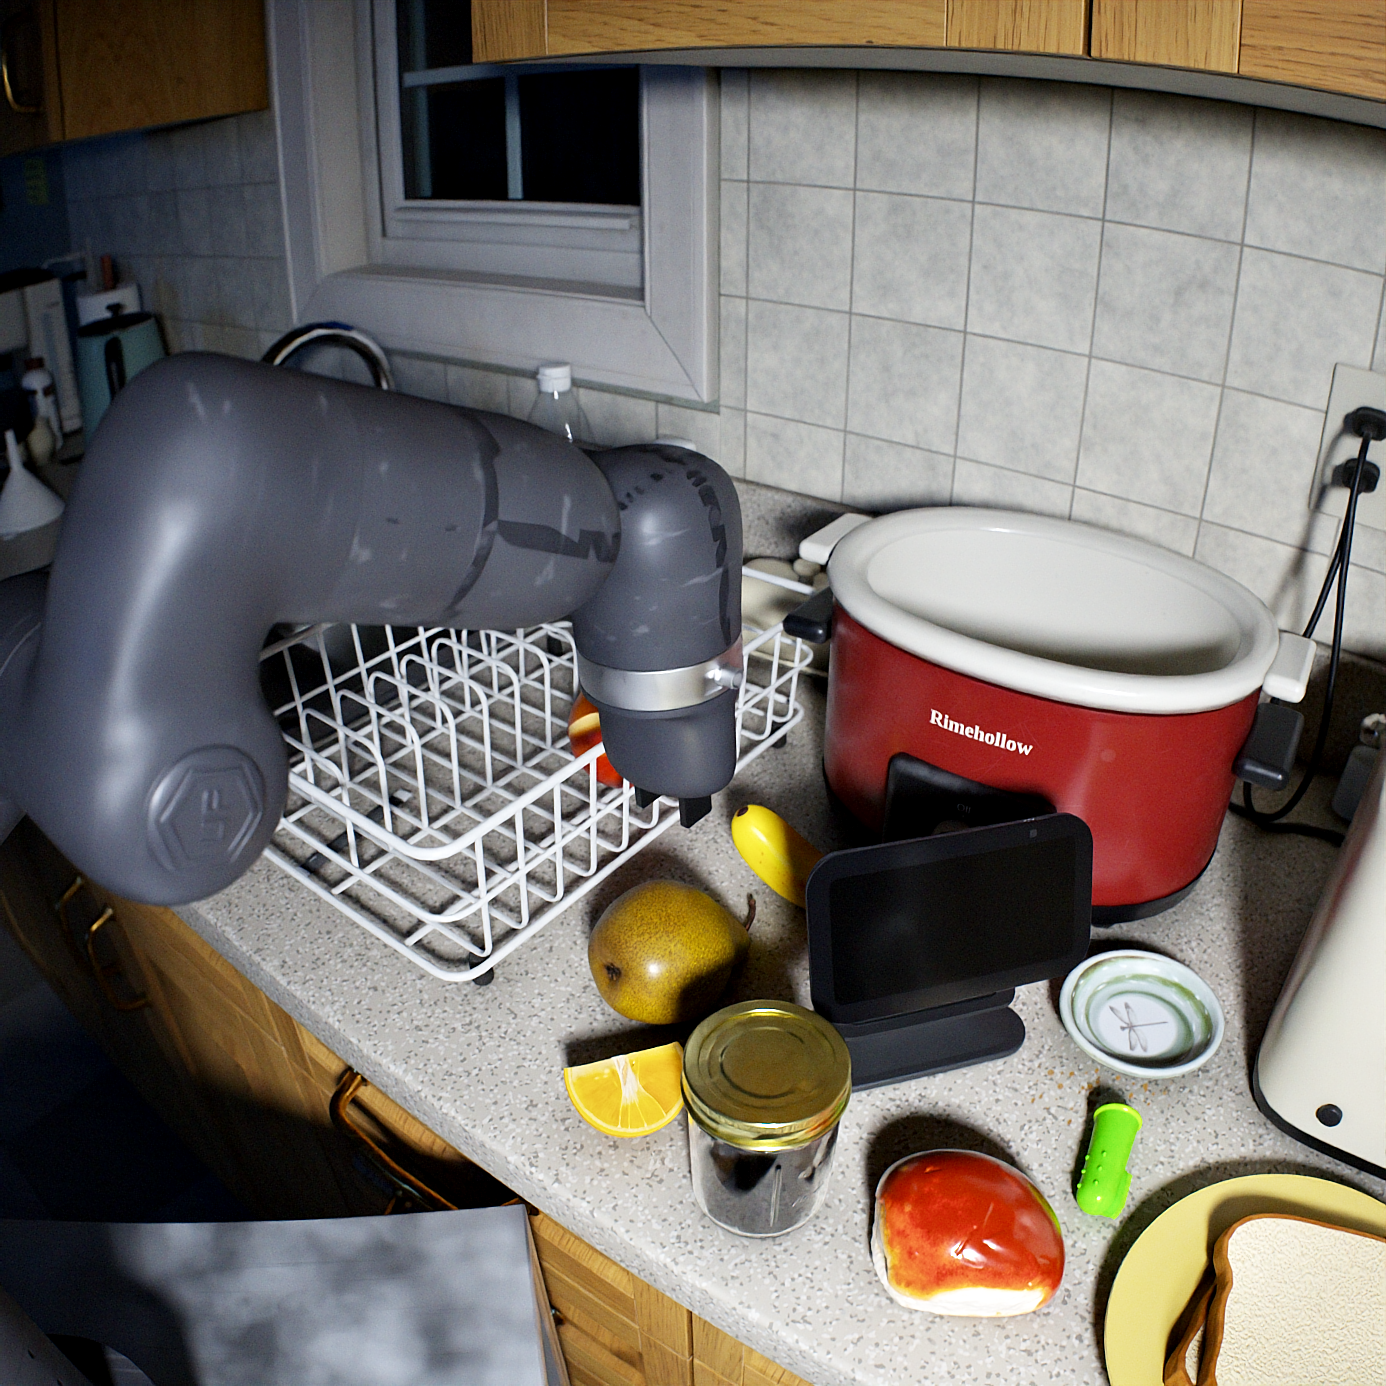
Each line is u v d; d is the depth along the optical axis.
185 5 1.098
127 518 0.258
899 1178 0.443
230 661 0.289
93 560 0.260
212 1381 0.429
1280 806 0.754
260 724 0.302
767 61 0.716
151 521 0.258
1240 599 0.639
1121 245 0.741
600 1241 0.488
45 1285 0.459
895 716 0.633
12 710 0.289
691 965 0.550
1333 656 0.653
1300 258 0.664
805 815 0.755
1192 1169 0.487
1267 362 0.711
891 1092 0.544
